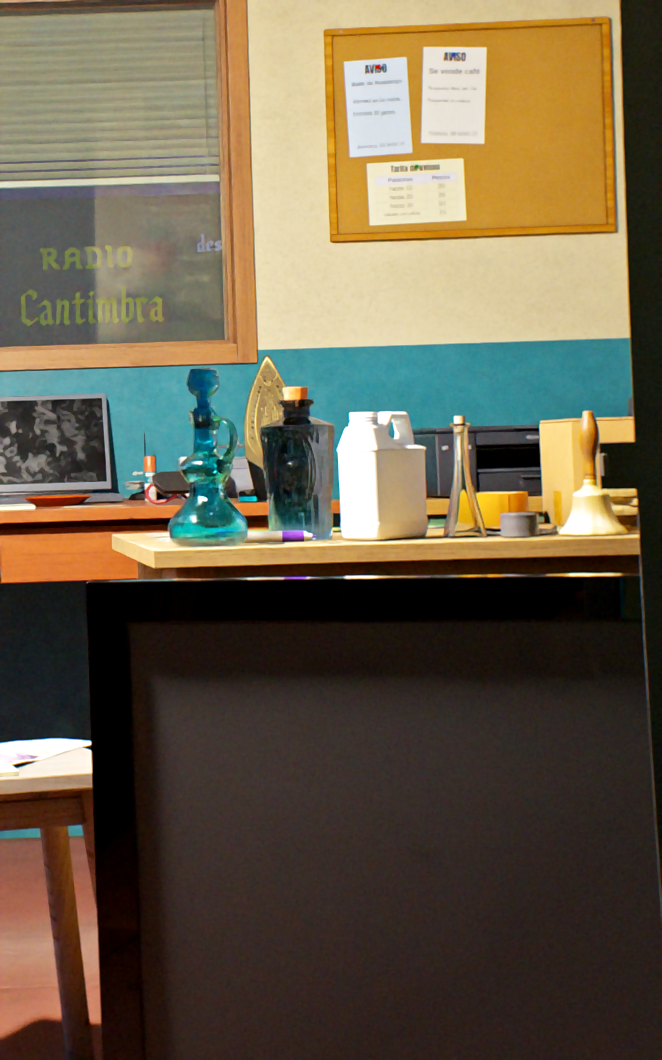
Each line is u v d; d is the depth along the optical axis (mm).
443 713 2265
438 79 4732
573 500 2729
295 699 2299
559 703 2239
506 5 4754
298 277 4729
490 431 4337
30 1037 3106
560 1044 2232
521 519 2681
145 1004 2326
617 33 4755
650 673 1736
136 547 2840
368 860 2278
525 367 4725
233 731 2313
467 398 4722
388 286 4730
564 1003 2232
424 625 2271
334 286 4729
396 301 4729
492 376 4724
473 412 4721
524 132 4731
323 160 4739
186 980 2317
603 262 4737
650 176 1747
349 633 2288
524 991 2241
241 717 2311
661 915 2213
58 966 2941
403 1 4753
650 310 1744
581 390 4725
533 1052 2238
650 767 2219
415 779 2269
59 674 4691
